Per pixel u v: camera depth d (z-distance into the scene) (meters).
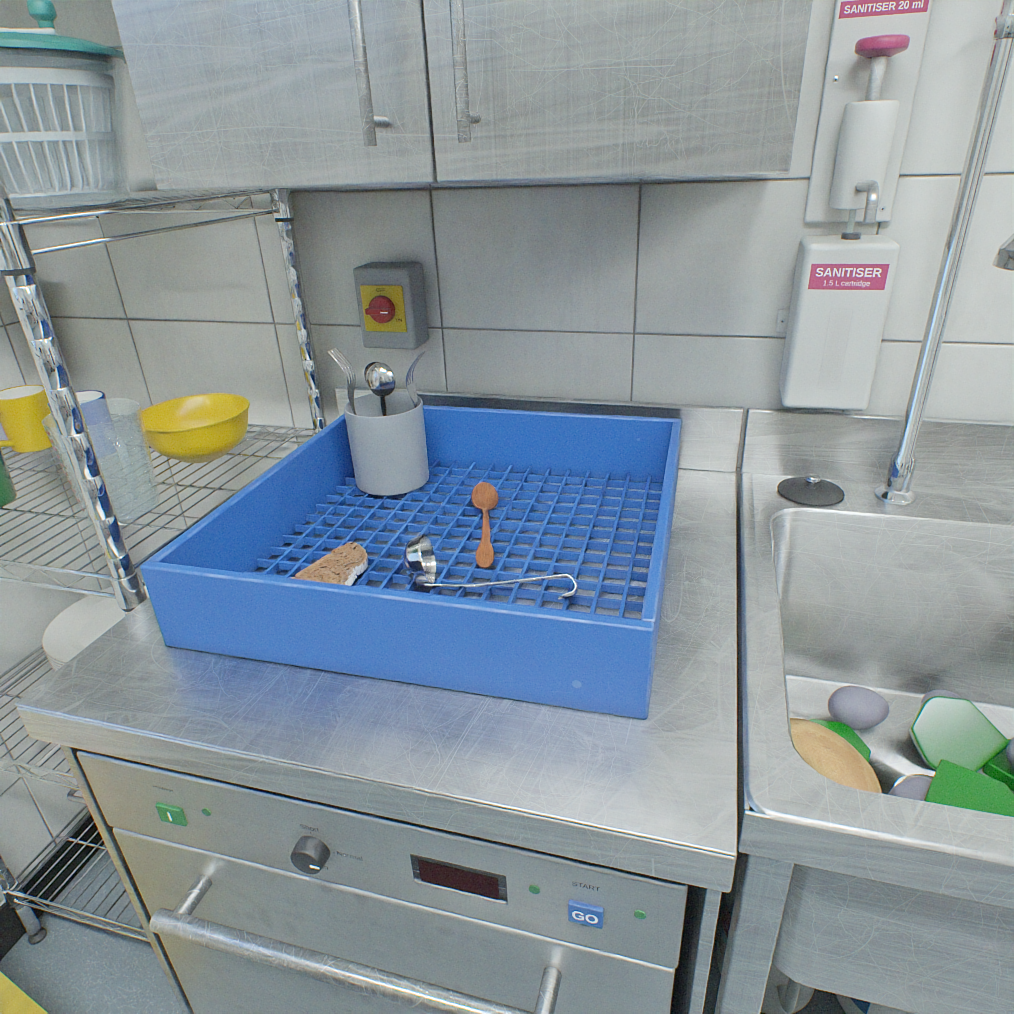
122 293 1.237
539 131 0.649
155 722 0.642
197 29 0.689
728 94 0.597
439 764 0.586
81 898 1.464
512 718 0.629
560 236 0.996
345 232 1.078
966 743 0.895
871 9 0.785
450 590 0.814
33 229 1.227
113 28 1.031
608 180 0.946
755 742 0.593
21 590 1.331
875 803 0.537
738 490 1.057
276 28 0.669
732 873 0.513
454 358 1.125
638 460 1.033
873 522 0.941
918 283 0.904
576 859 0.581
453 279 1.066
